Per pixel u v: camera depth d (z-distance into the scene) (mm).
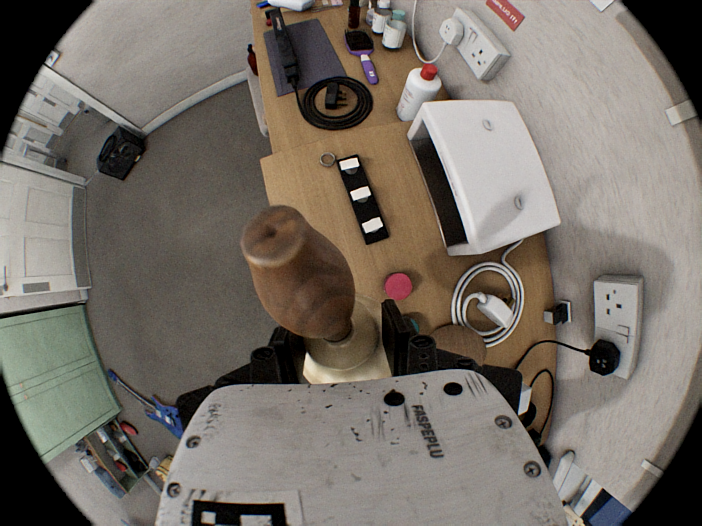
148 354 1167
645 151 101
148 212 1166
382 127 349
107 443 840
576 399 296
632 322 157
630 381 158
